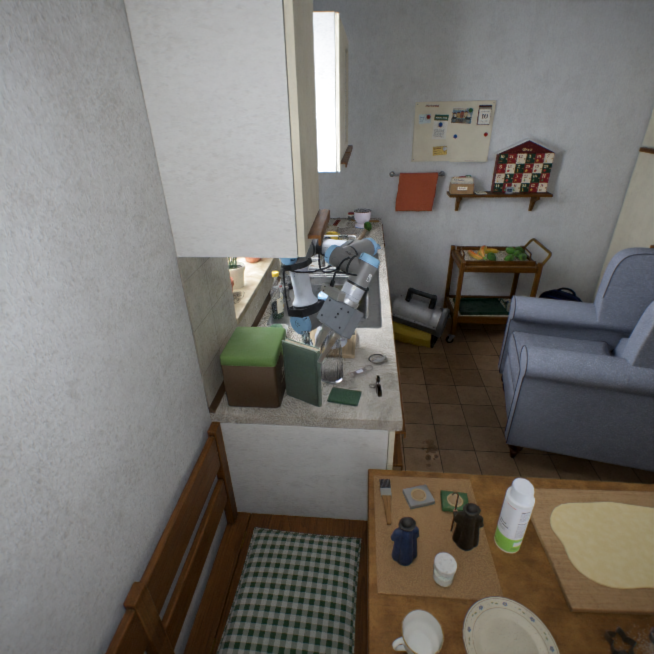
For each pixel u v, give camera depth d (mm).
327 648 1054
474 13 2633
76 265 671
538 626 870
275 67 810
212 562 1330
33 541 595
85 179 688
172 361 1018
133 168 828
